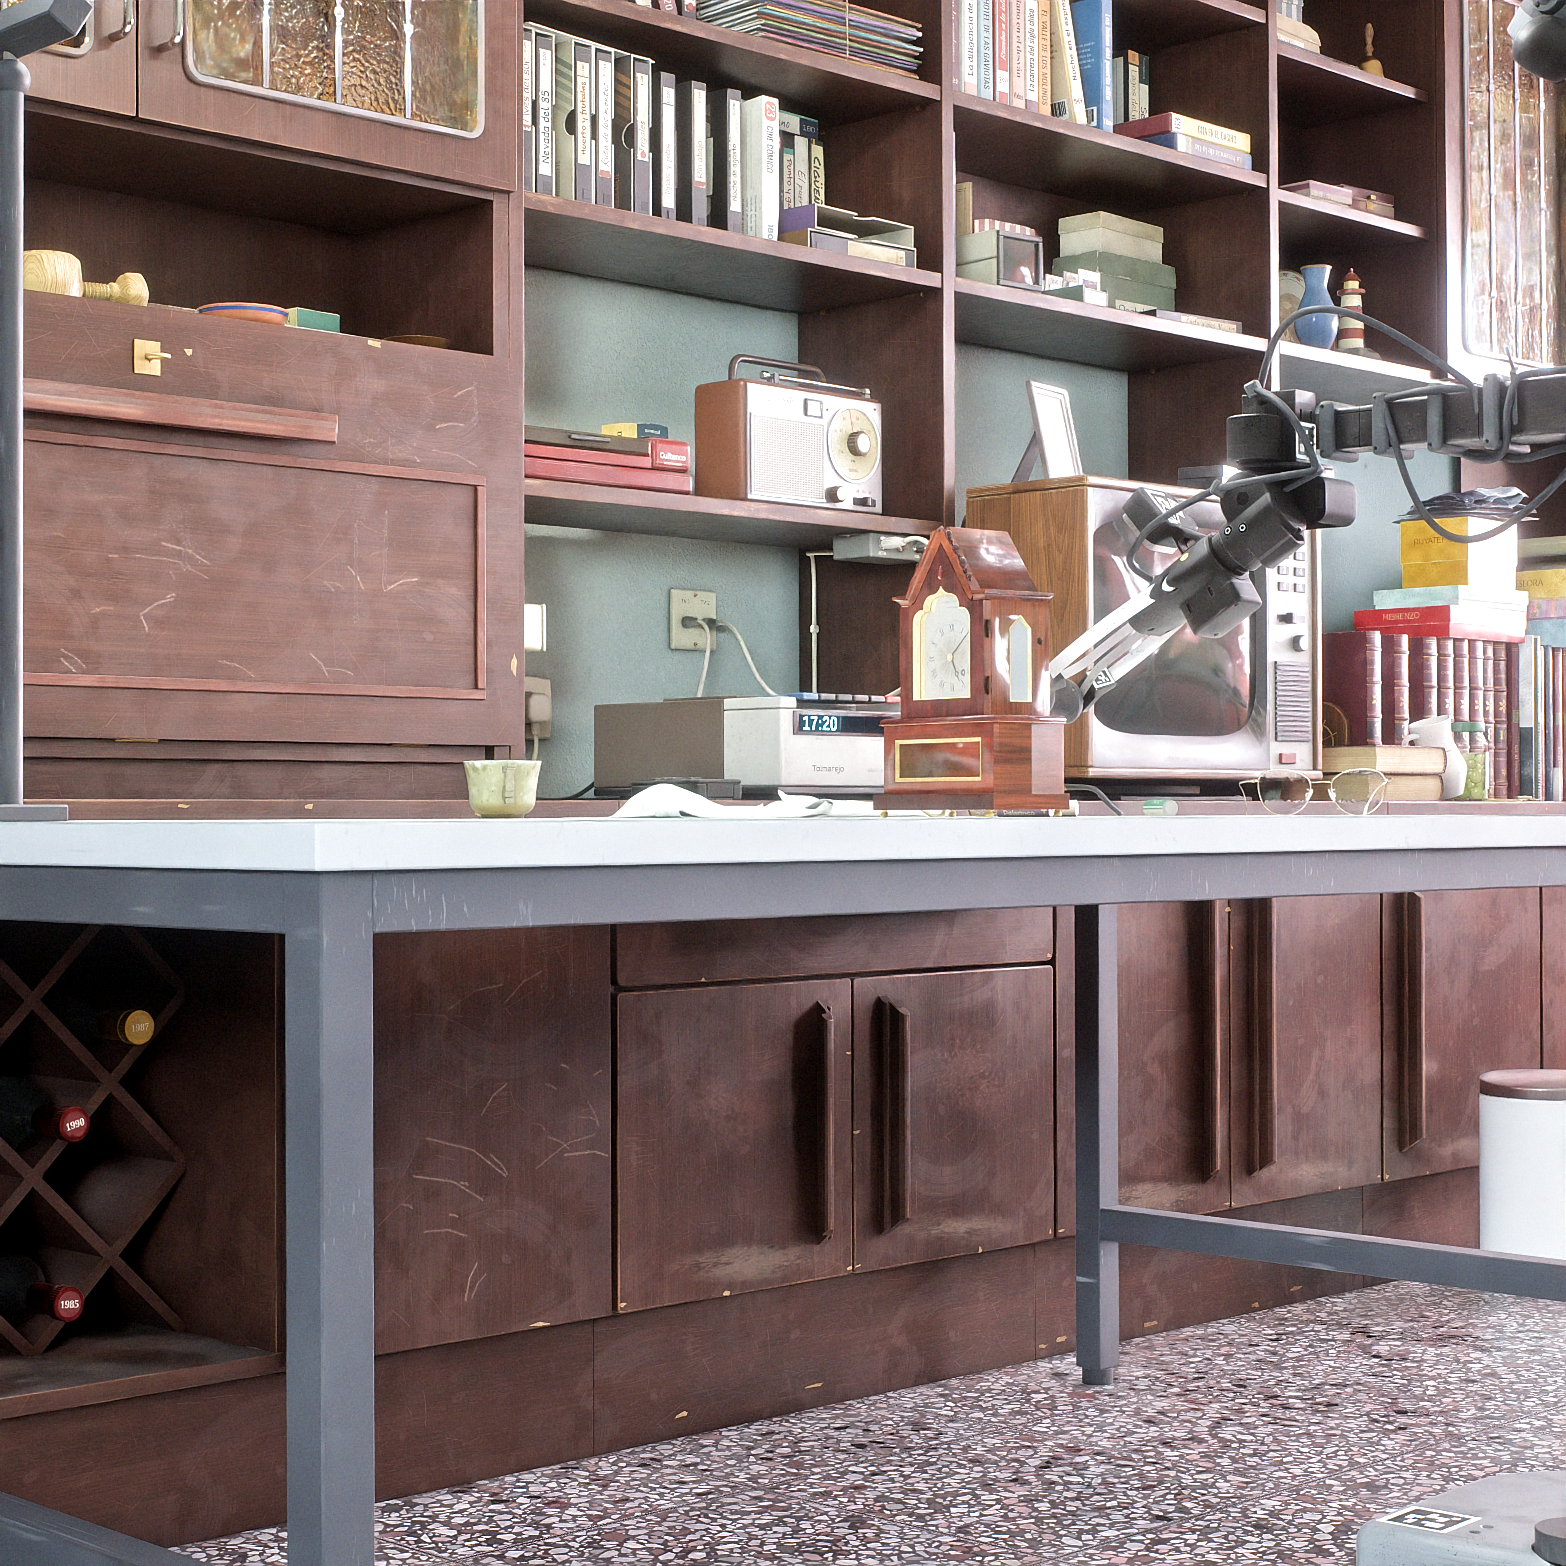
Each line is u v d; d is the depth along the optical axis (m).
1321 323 4.400
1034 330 4.016
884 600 3.765
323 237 3.302
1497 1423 3.199
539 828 1.757
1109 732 3.718
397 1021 2.830
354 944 1.669
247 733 2.890
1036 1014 3.538
